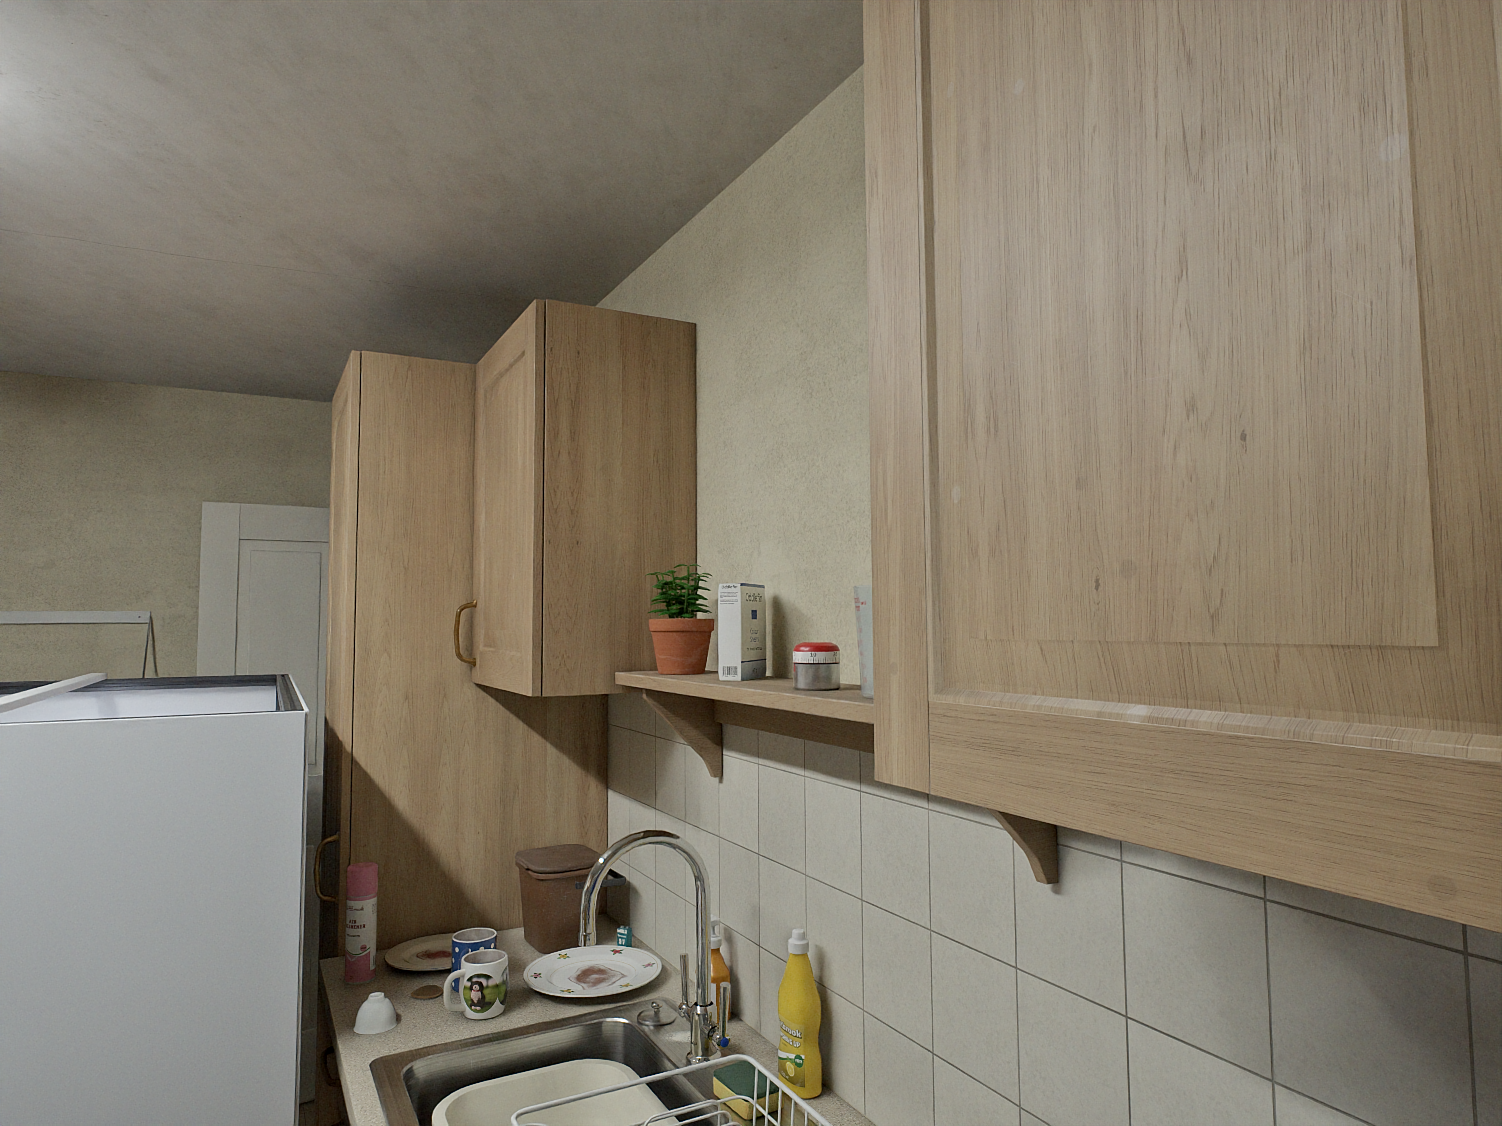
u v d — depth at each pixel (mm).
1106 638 561
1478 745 393
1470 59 405
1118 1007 933
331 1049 1752
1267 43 482
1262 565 476
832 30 1294
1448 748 401
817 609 1441
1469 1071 668
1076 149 592
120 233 1947
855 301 1373
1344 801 437
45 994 1317
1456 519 402
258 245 2013
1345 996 743
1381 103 432
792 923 1480
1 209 1831
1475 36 404
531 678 1661
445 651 2073
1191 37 521
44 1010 1316
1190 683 516
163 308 2408
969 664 672
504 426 1891
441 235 1968
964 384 678
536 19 1266
